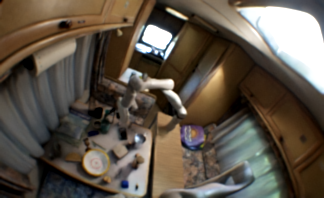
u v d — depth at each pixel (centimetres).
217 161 133.7
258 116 102.9
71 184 66.1
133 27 98.4
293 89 53.3
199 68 174.1
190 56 196.3
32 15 7.8
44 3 8.9
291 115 57.8
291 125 55.6
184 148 158.2
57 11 15.6
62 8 16.6
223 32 100.3
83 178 60.1
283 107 67.9
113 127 104.6
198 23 143.4
